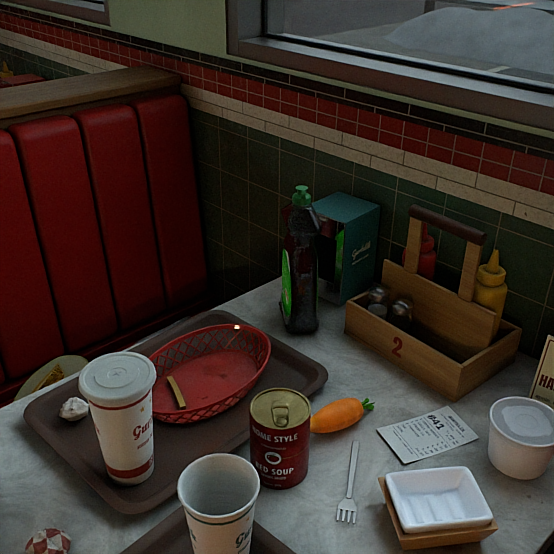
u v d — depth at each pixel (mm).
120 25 1717
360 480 872
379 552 775
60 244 1446
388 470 888
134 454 825
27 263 1404
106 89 1464
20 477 871
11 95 1401
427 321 1113
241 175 1553
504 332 1092
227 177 1597
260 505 834
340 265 1197
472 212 1111
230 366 1076
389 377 1065
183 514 796
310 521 813
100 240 1519
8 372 1457
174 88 1603
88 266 1512
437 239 1186
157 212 1609
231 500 751
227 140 1546
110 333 1613
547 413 900
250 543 772
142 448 829
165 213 1622
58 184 1401
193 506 730
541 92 1029
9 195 1334
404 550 778
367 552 775
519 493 856
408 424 967
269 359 1099
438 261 1202
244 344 1136
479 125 1043
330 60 1236
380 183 1240
